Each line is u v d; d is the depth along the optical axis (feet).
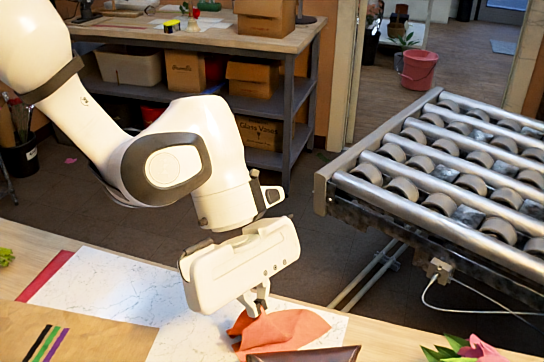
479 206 4.263
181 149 1.781
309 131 9.490
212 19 8.287
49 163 9.665
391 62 15.439
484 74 14.662
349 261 7.150
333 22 8.624
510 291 3.770
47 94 1.707
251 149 8.832
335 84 9.237
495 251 3.758
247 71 7.970
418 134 5.400
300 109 9.866
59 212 8.184
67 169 9.454
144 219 8.032
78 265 2.754
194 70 8.247
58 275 2.677
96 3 10.110
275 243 2.201
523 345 5.732
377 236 7.663
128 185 1.737
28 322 2.364
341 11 8.411
